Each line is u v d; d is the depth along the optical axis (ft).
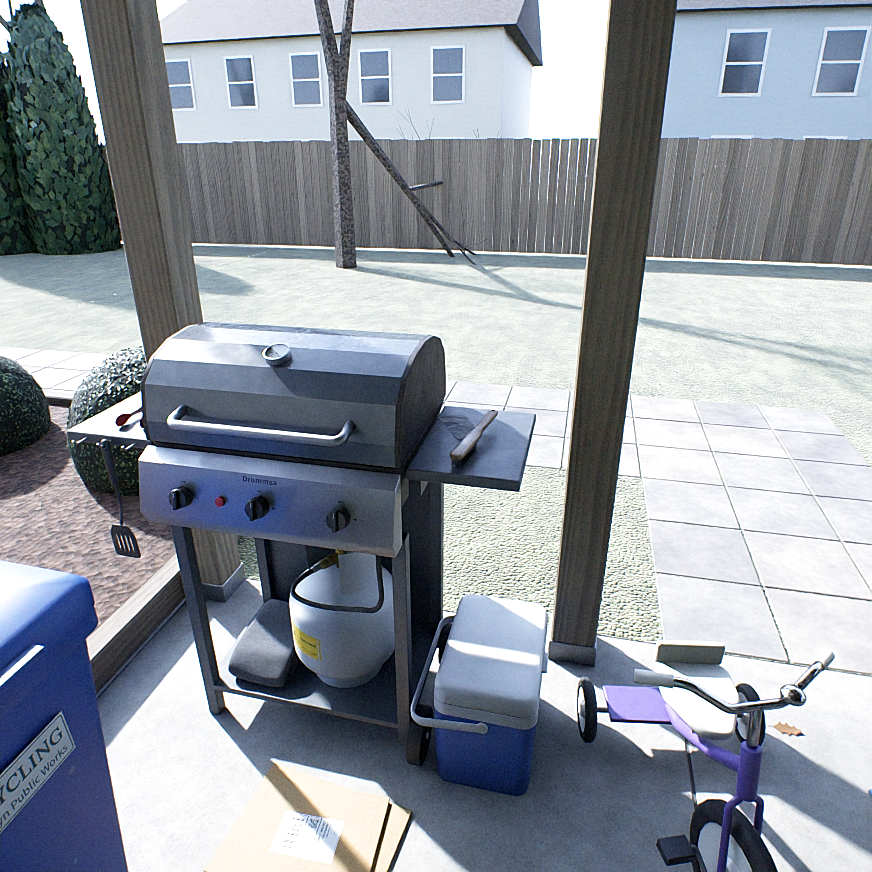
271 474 4.445
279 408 4.392
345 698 5.674
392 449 4.260
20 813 3.164
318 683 5.836
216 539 7.189
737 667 6.496
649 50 4.318
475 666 5.077
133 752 5.588
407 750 5.266
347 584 5.351
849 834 4.854
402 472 4.445
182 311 6.187
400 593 4.829
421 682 5.394
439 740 5.158
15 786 3.049
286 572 6.756
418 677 5.902
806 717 5.899
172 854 4.756
